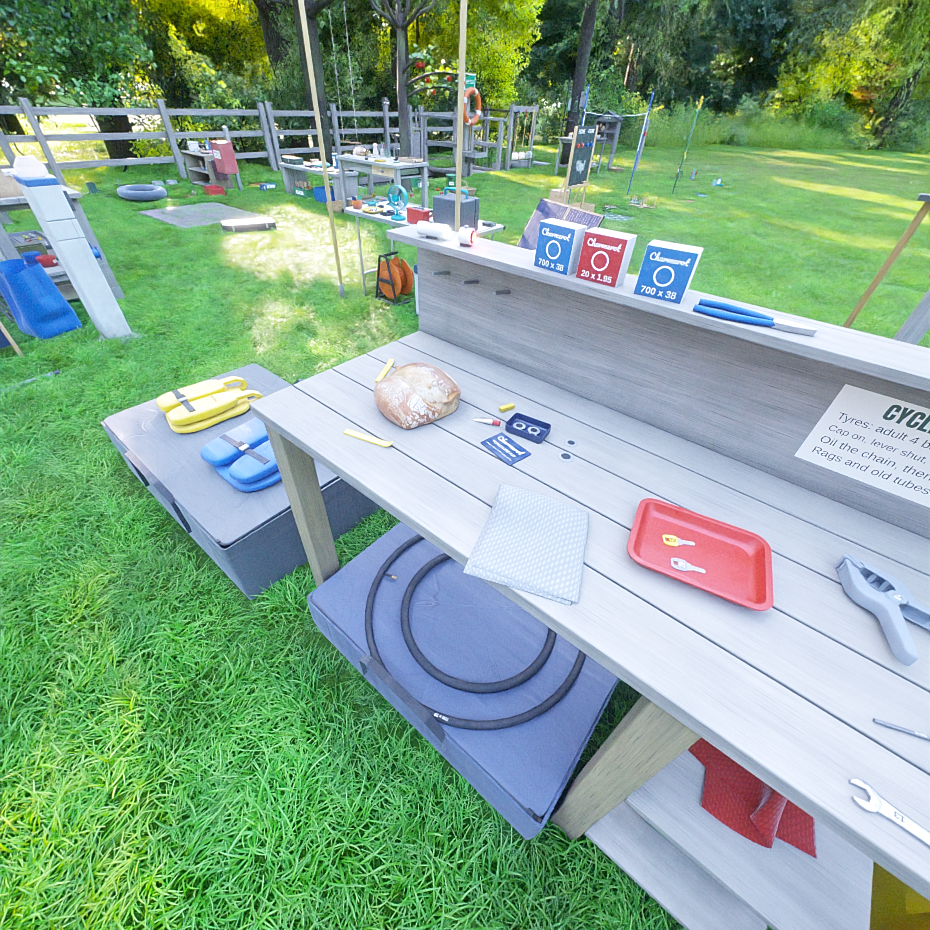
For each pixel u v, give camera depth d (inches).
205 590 61.24
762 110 809.60
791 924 26.13
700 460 35.64
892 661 23.12
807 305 157.38
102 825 41.64
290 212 244.20
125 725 47.12
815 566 27.78
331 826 42.27
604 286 32.27
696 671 22.31
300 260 179.87
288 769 45.41
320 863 40.07
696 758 32.60
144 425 70.53
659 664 22.52
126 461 76.22
